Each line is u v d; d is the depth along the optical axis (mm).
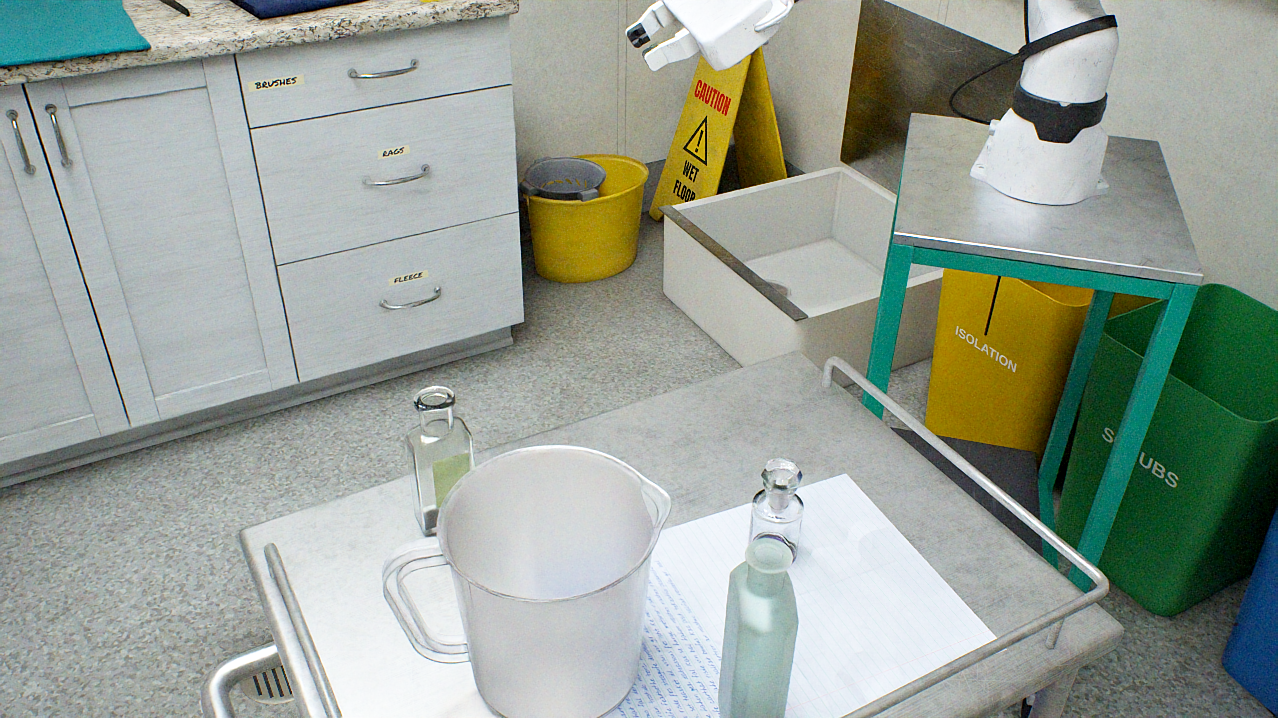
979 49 2546
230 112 2028
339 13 2038
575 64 3024
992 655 877
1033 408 2181
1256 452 1783
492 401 2555
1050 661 874
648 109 3224
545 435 1097
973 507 1023
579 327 2827
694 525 994
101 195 1996
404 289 2415
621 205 2922
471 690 837
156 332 2185
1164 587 2003
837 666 864
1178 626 2029
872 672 860
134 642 1940
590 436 1098
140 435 2379
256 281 2228
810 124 3202
